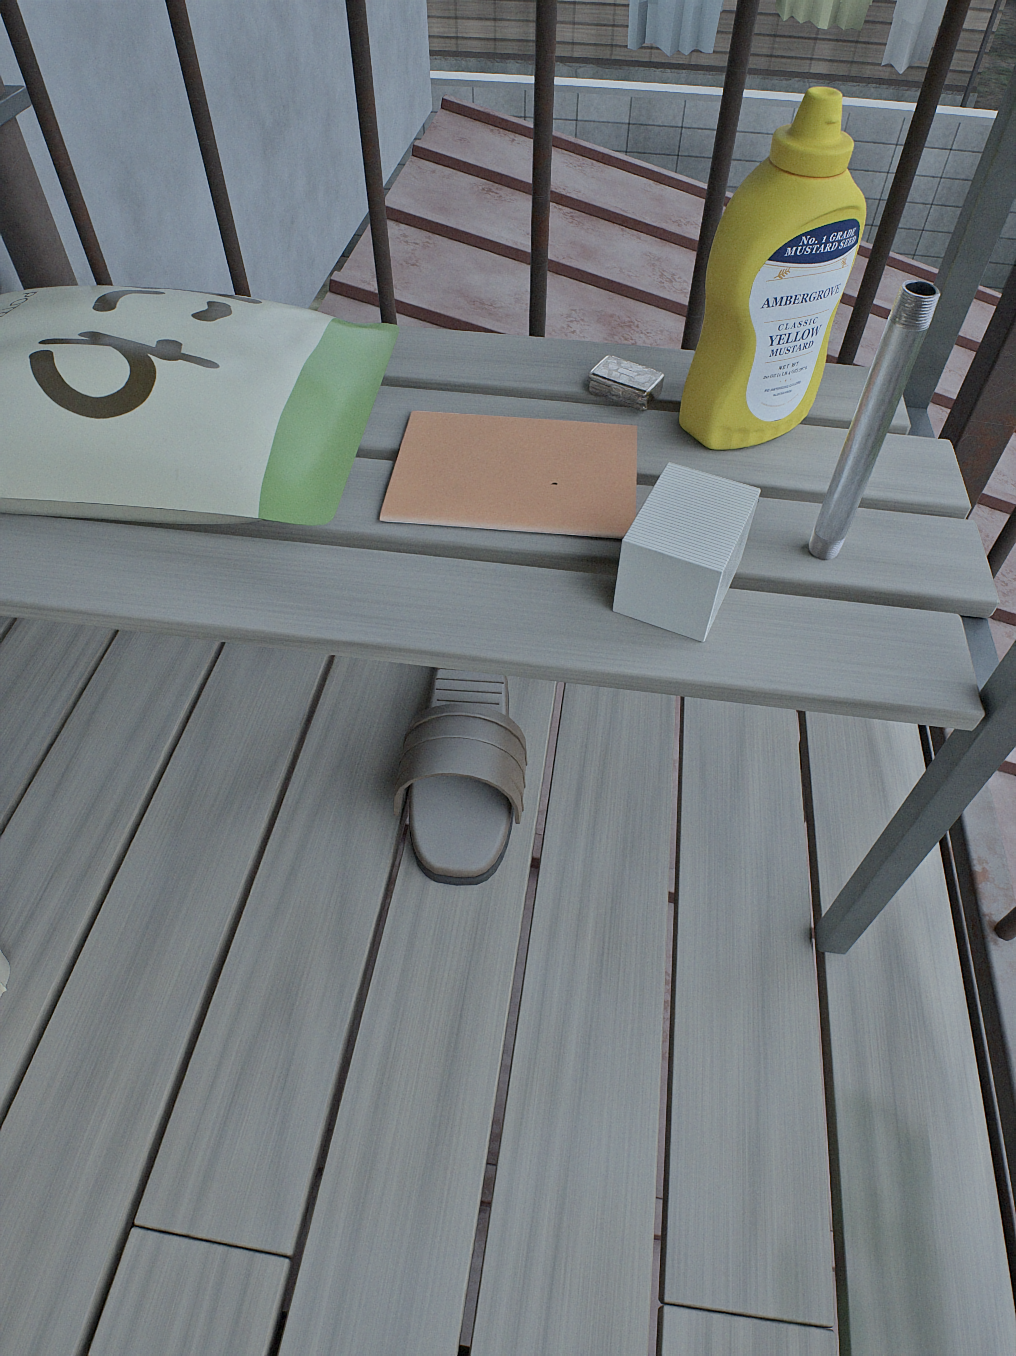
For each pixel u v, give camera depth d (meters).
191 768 0.735
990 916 0.549
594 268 2.240
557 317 2.109
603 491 0.500
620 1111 0.565
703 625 0.423
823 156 0.411
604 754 0.748
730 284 0.451
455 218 2.286
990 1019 0.518
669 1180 0.540
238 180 1.441
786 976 0.624
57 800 0.713
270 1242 0.516
